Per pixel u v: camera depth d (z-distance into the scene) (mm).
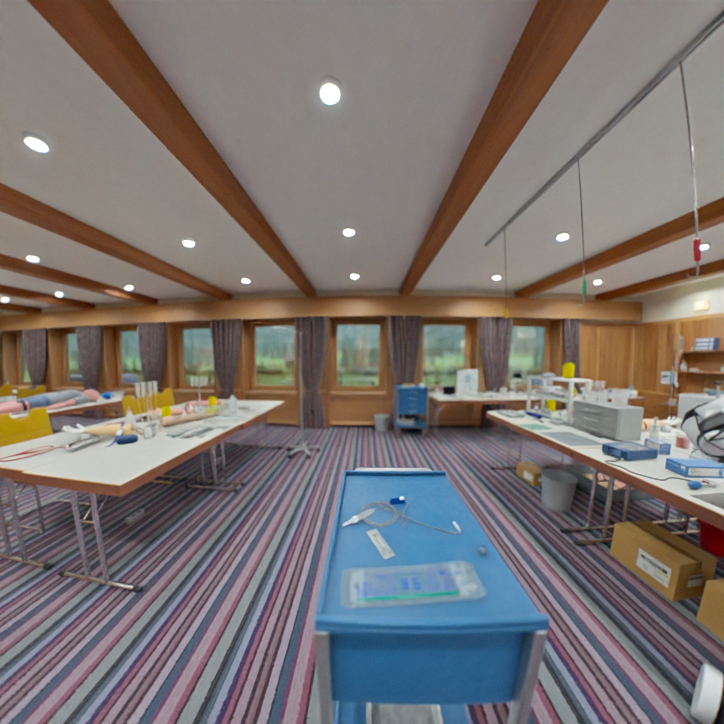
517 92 908
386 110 1165
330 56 911
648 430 1871
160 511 1960
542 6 669
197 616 1101
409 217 2208
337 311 4538
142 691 771
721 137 1070
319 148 1420
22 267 2606
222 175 1468
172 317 4714
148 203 1843
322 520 1963
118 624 1011
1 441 1566
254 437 4152
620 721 654
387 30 816
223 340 4752
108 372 5138
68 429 1657
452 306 4424
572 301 4291
